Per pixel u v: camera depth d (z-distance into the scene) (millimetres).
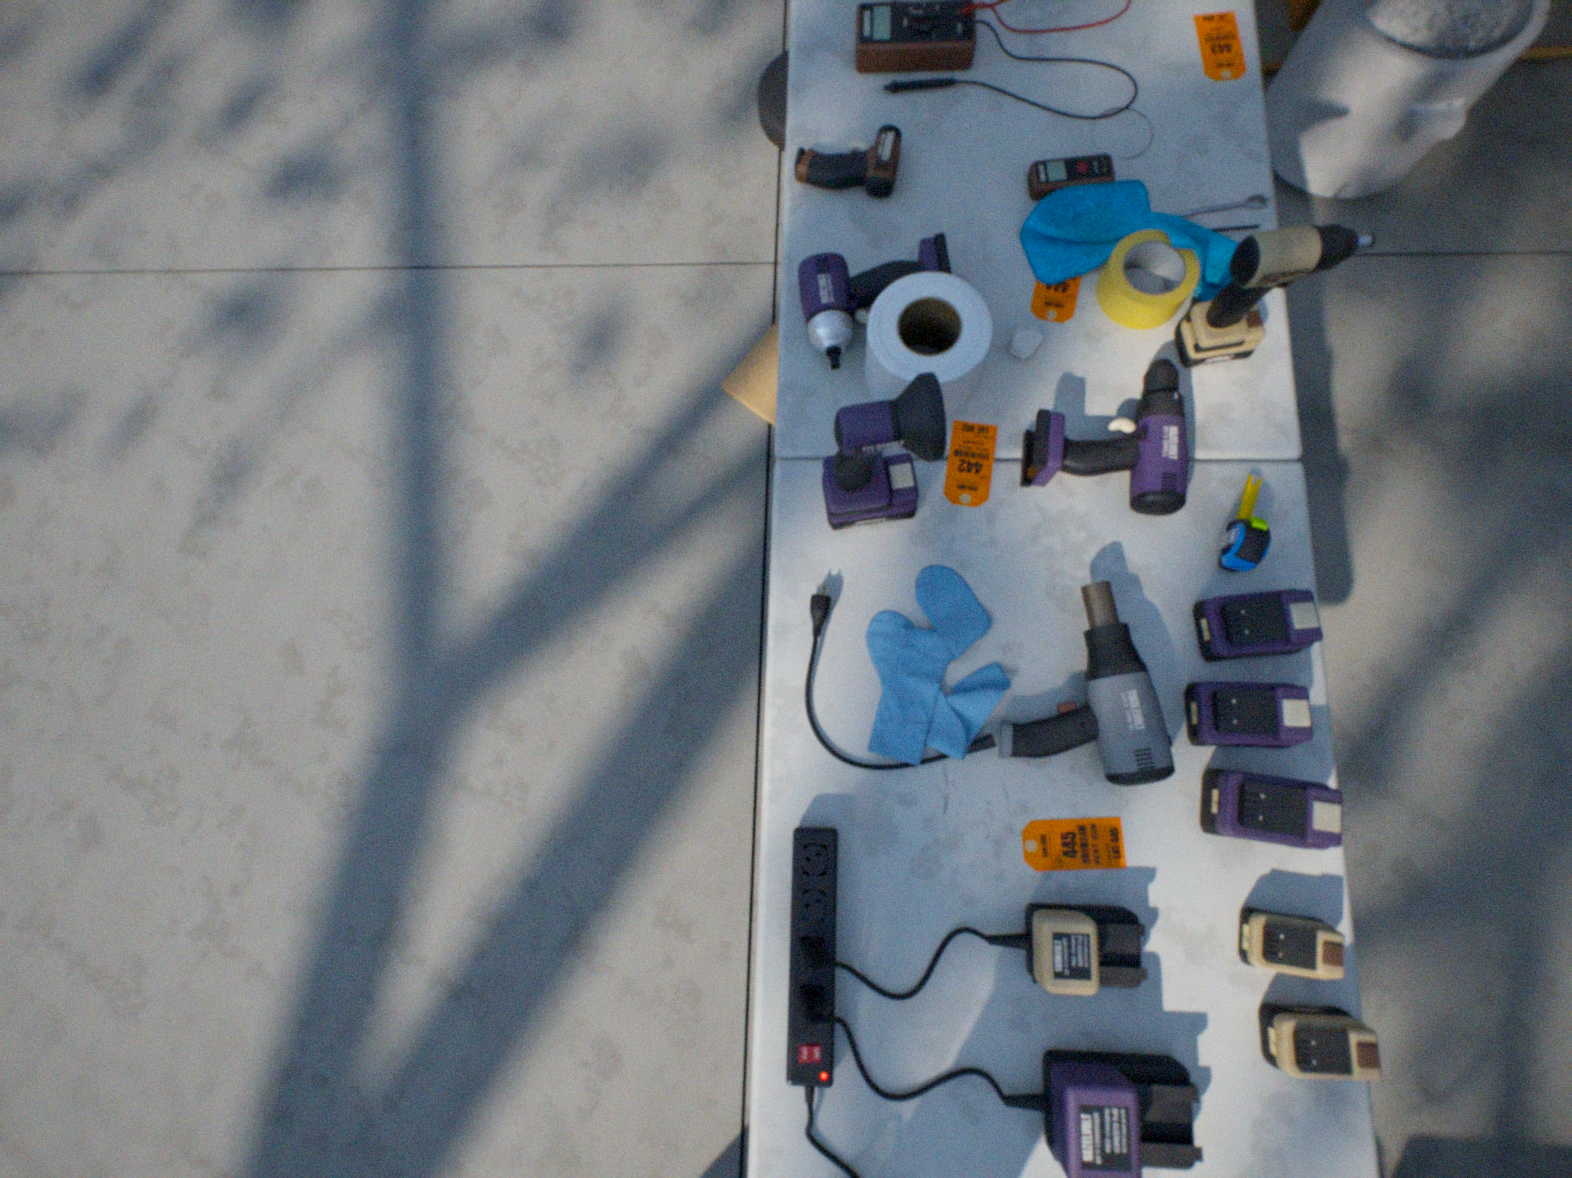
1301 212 1839
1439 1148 1443
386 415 1875
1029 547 958
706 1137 1519
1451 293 1776
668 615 1734
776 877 898
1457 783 1567
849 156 1043
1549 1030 1470
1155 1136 791
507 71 2056
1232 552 893
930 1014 860
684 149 1975
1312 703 902
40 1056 1624
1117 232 1009
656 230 1933
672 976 1582
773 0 2051
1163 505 909
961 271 1039
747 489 1782
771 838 907
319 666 1758
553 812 1662
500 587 1770
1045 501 969
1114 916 835
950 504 975
